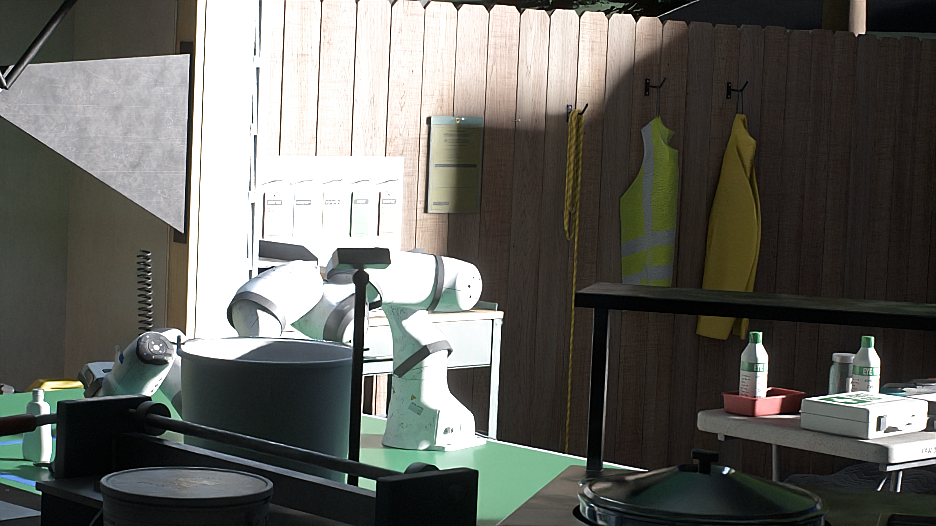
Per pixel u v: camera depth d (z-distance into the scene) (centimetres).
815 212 864.6
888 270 901.2
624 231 788.2
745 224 813.1
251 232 594.8
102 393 396.2
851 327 887.4
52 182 621.1
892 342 907.7
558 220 765.8
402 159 707.4
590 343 782.6
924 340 923.4
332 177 688.1
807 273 864.6
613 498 333.6
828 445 540.5
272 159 671.1
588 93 770.3
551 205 762.7
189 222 580.8
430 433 454.1
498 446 462.6
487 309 682.8
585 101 769.6
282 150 679.3
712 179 820.1
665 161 783.2
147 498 246.3
